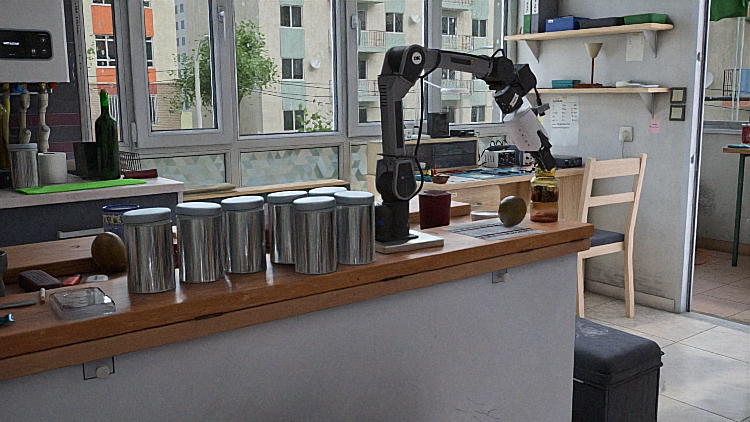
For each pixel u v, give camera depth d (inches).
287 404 55.37
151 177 99.38
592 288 167.68
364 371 59.62
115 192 88.74
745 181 201.17
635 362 81.46
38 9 101.85
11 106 111.93
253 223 55.03
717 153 206.75
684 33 143.28
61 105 116.34
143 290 50.05
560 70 168.66
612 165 137.95
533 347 72.65
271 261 58.97
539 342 73.14
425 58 62.77
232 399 52.39
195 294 49.80
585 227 73.60
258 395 53.69
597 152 162.92
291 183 140.67
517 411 72.42
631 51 153.17
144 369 48.03
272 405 54.55
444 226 74.01
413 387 63.24
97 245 59.74
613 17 147.55
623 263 160.62
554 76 170.25
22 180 87.77
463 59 66.06
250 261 55.34
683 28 143.33
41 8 102.07
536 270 71.39
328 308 56.57
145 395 48.30
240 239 54.89
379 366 60.54
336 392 58.12
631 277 148.05
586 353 81.18
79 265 61.24
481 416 69.20
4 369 41.74
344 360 58.20
